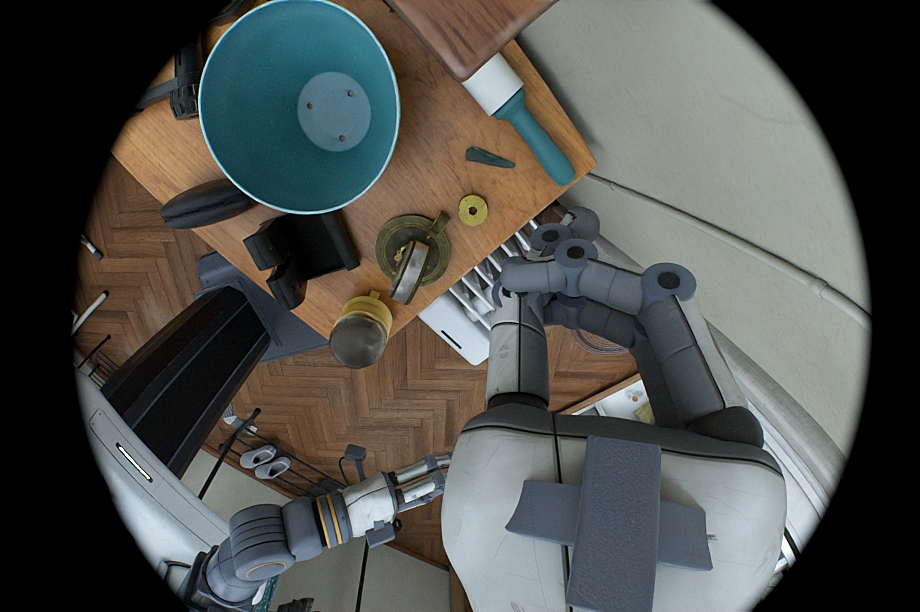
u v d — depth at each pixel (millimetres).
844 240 156
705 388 88
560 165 388
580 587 54
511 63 364
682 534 64
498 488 84
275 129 355
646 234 546
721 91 178
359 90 364
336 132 385
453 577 2624
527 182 433
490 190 436
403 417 1859
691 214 341
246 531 328
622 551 55
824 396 292
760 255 251
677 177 313
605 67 281
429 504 2289
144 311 1439
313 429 1868
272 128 352
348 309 443
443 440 1970
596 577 54
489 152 413
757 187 210
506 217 454
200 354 893
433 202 439
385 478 397
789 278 243
